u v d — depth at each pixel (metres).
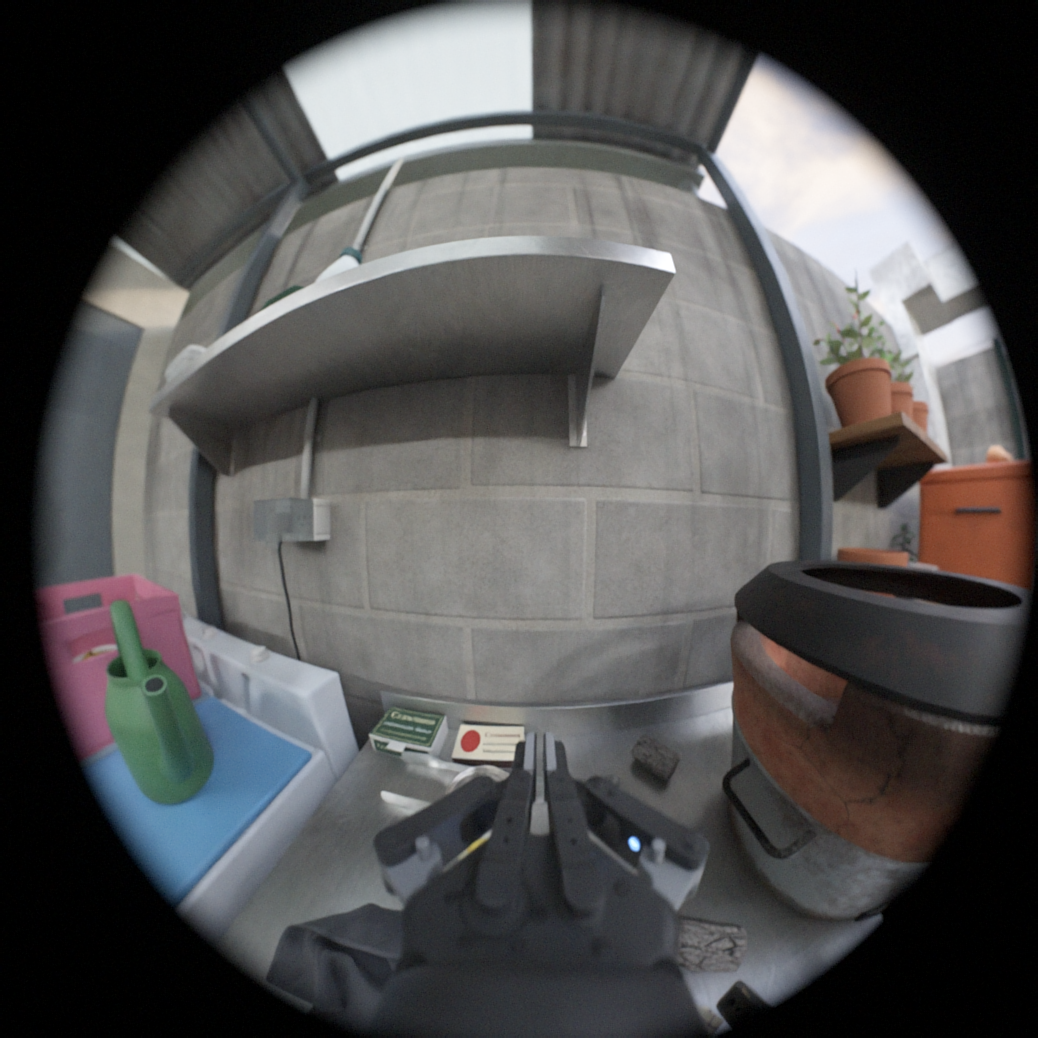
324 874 0.094
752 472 0.354
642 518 0.359
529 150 0.365
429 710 0.349
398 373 0.319
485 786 0.083
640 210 0.330
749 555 0.359
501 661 0.368
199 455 0.304
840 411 0.282
